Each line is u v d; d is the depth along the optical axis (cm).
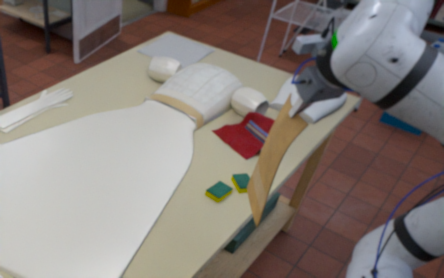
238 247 225.7
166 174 158.5
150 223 140.7
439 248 96.9
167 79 204.2
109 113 186.5
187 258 131.0
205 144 173.6
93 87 202.9
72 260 128.4
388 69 64.8
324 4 398.6
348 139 337.9
